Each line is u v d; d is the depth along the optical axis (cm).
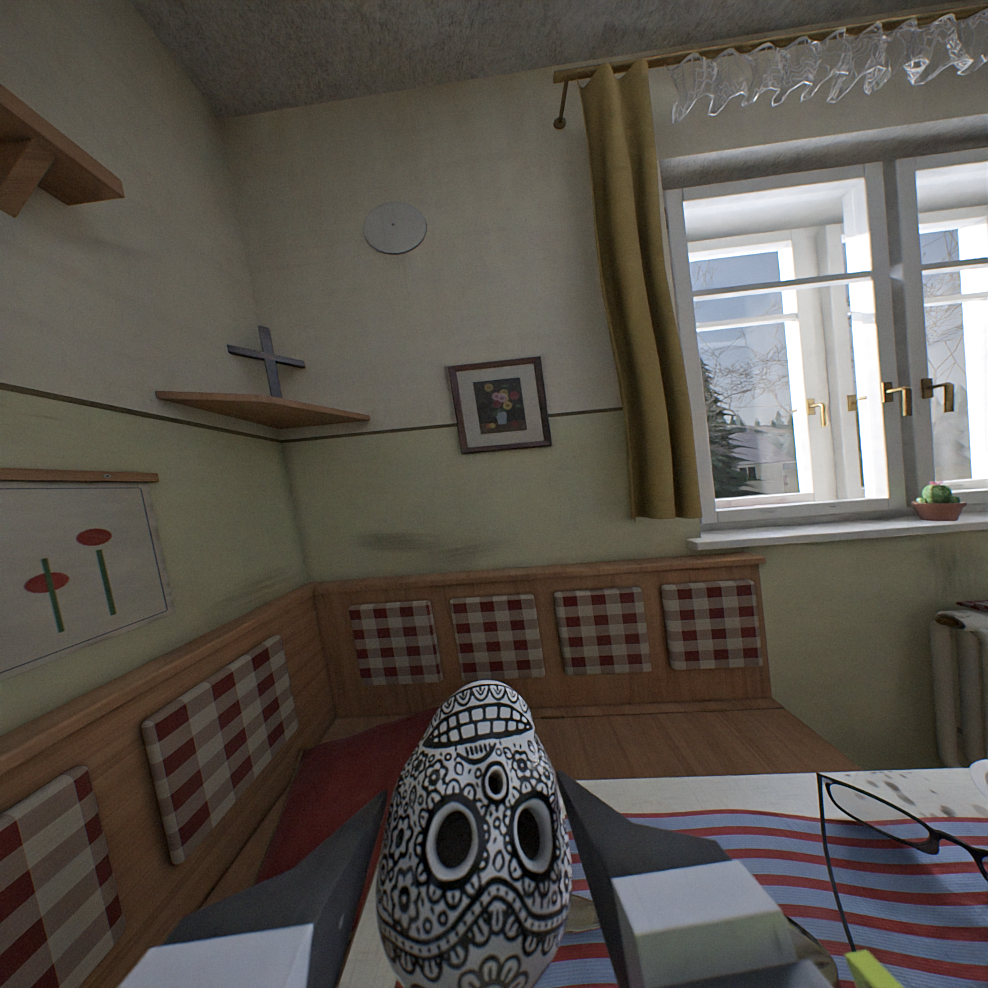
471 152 66.9
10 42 36.9
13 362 33.4
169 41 57.0
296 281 70.6
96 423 39.5
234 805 46.2
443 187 67.7
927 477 70.9
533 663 67.2
